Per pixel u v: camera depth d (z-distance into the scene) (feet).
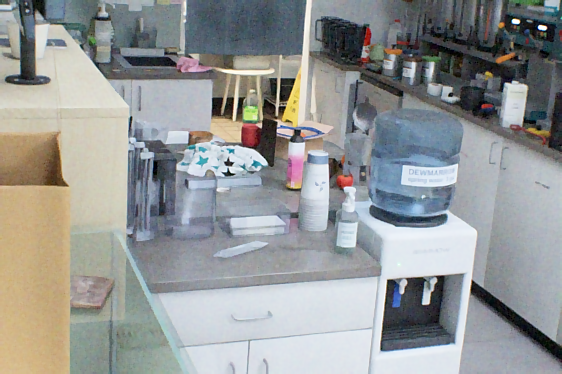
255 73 26.043
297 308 8.092
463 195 15.256
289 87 27.395
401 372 8.847
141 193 8.267
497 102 15.293
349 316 8.304
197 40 19.848
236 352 8.012
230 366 8.033
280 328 8.093
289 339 8.158
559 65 14.175
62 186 2.954
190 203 9.469
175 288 7.597
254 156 11.063
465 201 15.202
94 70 5.872
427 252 8.541
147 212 8.385
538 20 14.584
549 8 14.513
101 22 17.056
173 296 7.648
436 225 8.663
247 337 8.006
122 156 4.969
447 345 8.998
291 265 8.086
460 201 15.354
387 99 17.740
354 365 8.481
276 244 8.571
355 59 19.841
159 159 8.840
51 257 2.892
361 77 18.836
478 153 14.772
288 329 8.124
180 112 16.976
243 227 8.700
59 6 4.912
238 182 10.165
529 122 14.511
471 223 15.047
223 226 8.954
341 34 20.759
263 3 20.066
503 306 14.644
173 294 7.643
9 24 6.001
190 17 19.626
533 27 14.691
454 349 8.994
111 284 4.108
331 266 8.129
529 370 12.851
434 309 9.239
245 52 20.251
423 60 17.327
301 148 10.027
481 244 14.778
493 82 16.946
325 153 8.972
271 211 9.399
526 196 13.560
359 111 10.627
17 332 2.947
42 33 6.060
